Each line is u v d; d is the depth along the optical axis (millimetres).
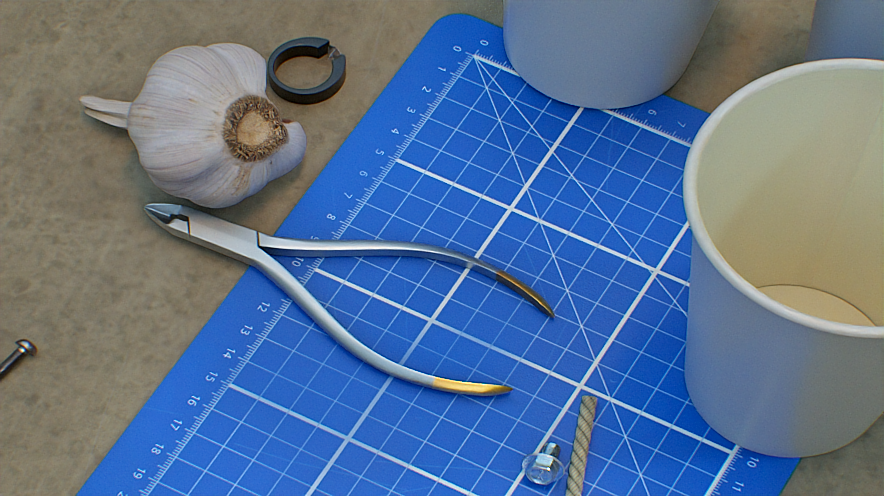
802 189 677
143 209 751
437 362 724
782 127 642
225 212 751
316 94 766
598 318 732
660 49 735
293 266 739
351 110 771
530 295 729
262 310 731
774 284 729
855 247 701
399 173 756
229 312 731
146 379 723
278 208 753
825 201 683
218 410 715
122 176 757
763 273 721
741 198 669
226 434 711
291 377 720
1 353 726
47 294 736
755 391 658
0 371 719
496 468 707
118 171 758
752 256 708
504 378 722
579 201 752
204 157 712
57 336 729
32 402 718
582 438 707
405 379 717
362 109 771
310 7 790
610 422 715
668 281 739
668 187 755
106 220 749
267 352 724
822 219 692
